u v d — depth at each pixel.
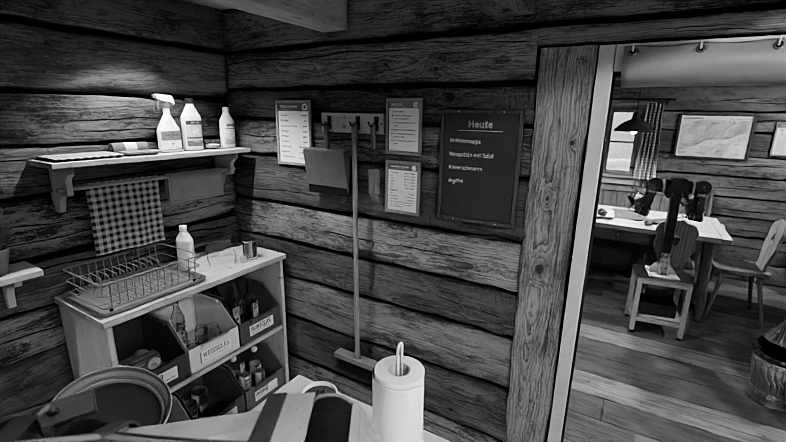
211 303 2.143
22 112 1.520
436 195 1.737
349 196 1.981
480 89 1.555
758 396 2.433
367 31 1.748
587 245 1.454
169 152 1.902
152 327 1.940
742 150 4.084
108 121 1.779
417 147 1.725
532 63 1.440
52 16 1.557
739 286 4.170
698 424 2.265
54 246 1.678
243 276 2.414
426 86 1.784
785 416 2.332
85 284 1.791
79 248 1.819
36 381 1.682
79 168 1.708
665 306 3.162
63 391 0.678
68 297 1.671
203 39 2.103
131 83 1.841
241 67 2.184
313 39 1.899
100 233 1.709
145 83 1.891
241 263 2.096
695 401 2.452
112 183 1.719
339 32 1.817
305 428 0.413
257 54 2.102
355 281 1.995
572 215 1.475
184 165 2.115
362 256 2.016
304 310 2.316
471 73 1.557
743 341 3.128
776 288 4.133
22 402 1.649
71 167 1.512
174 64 1.992
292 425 0.417
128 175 1.883
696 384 2.610
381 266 1.974
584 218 1.440
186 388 2.264
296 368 2.451
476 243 1.689
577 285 1.500
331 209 2.065
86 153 1.667
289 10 1.493
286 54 2.002
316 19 1.618
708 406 2.410
